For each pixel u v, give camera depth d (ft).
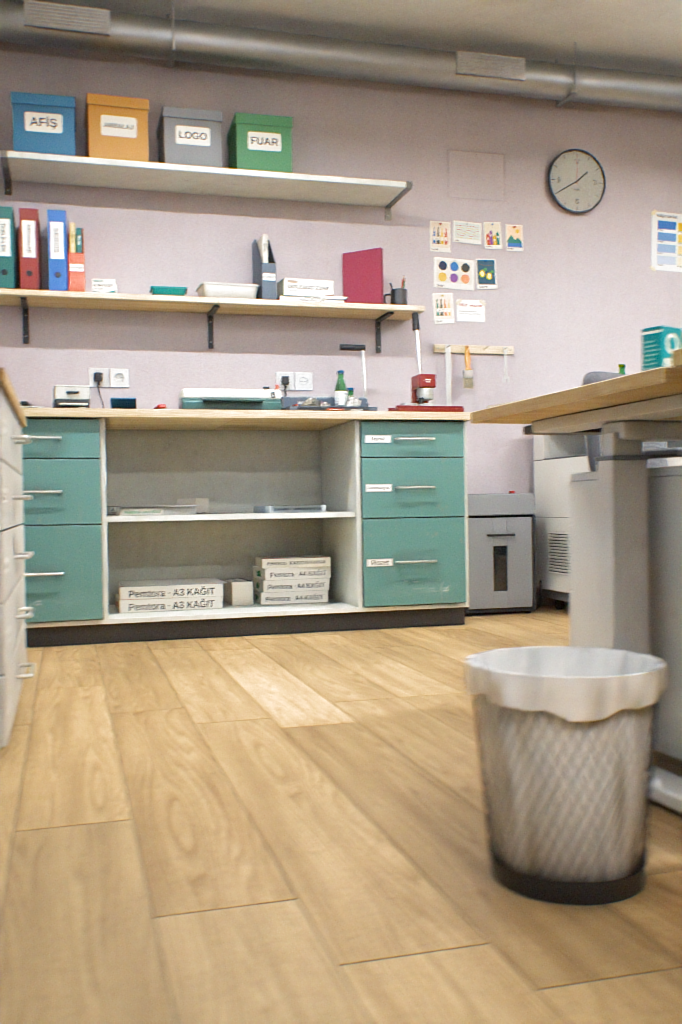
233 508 14.479
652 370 4.763
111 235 14.099
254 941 3.850
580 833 4.140
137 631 12.452
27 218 13.037
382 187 14.243
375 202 14.945
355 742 7.010
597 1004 3.336
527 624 13.525
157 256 14.274
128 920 4.067
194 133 13.486
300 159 14.834
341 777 6.121
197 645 12.011
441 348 15.410
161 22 13.580
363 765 6.393
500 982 3.494
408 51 14.536
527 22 14.544
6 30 13.124
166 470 14.214
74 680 9.723
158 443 14.182
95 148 13.115
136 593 12.966
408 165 15.295
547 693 4.063
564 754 4.109
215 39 13.768
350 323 15.059
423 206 15.365
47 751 6.907
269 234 14.714
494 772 4.361
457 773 6.169
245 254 14.618
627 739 4.144
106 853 4.855
